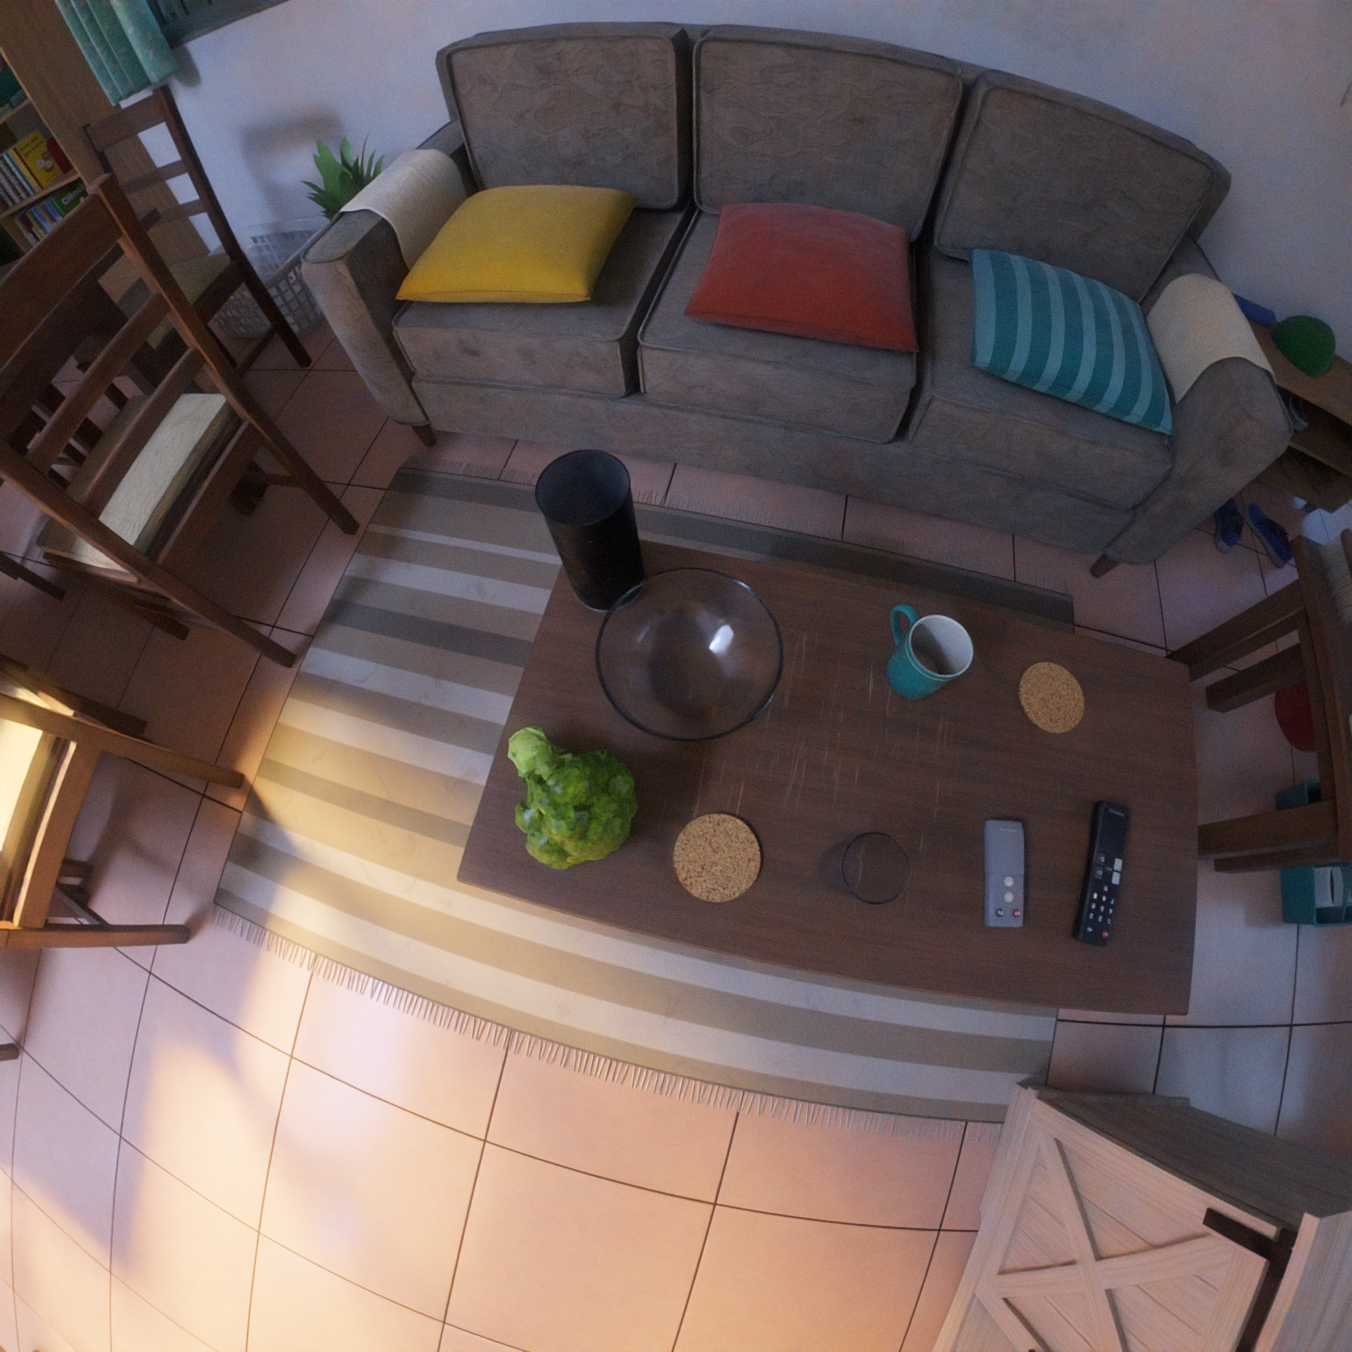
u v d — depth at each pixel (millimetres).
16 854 596
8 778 605
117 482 657
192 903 978
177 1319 606
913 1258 741
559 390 1079
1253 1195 354
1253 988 872
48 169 1035
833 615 729
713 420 1073
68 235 421
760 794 648
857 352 921
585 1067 891
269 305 1317
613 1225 783
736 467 1185
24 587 1294
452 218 937
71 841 1012
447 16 925
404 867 1012
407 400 1183
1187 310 812
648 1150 836
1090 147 712
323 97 1120
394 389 1145
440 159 966
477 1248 757
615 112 886
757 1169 821
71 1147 734
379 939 962
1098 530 1052
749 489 1323
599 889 611
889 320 821
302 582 1253
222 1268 682
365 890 995
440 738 1105
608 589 678
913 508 1165
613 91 845
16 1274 540
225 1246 705
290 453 1022
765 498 1313
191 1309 625
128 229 501
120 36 709
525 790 652
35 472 507
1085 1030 880
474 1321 696
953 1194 784
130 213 491
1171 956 558
